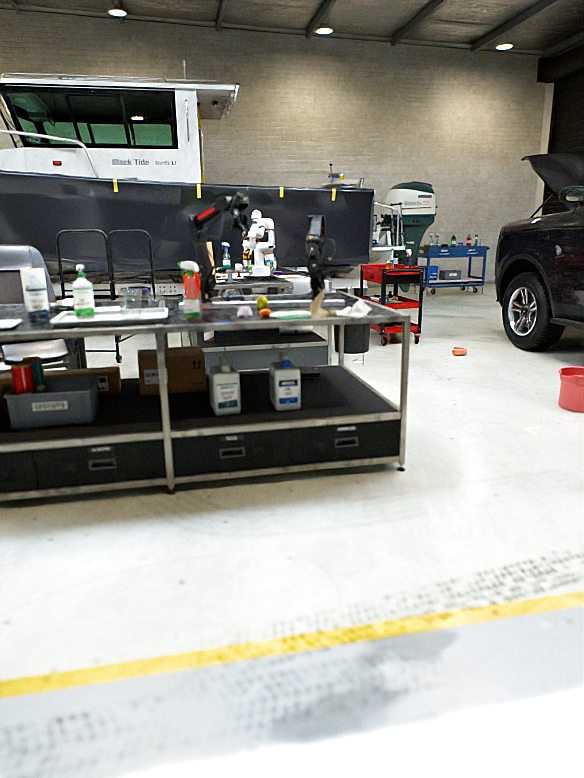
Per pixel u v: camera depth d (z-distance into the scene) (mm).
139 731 1442
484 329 7107
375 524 2438
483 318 7978
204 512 2567
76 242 7608
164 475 2720
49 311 3097
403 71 11589
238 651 1712
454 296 10634
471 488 2762
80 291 2733
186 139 7644
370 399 3130
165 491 2782
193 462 2733
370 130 11758
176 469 2724
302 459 2845
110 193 7418
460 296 10619
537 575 2059
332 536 2348
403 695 1541
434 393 4371
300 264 8323
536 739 368
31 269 2990
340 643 1739
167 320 2710
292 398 2937
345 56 11295
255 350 4676
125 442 2640
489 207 12704
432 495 2696
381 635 1770
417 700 1524
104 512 2581
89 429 2721
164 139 11023
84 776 1325
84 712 1502
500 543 2276
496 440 3382
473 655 1681
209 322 2629
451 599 1937
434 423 3695
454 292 11304
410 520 2467
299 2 9606
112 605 1934
